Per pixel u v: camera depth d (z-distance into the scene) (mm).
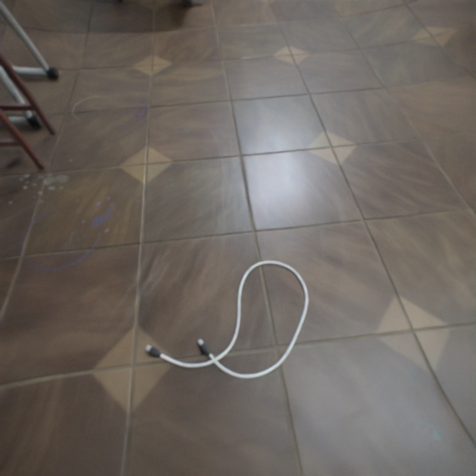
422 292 667
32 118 976
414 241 740
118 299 667
